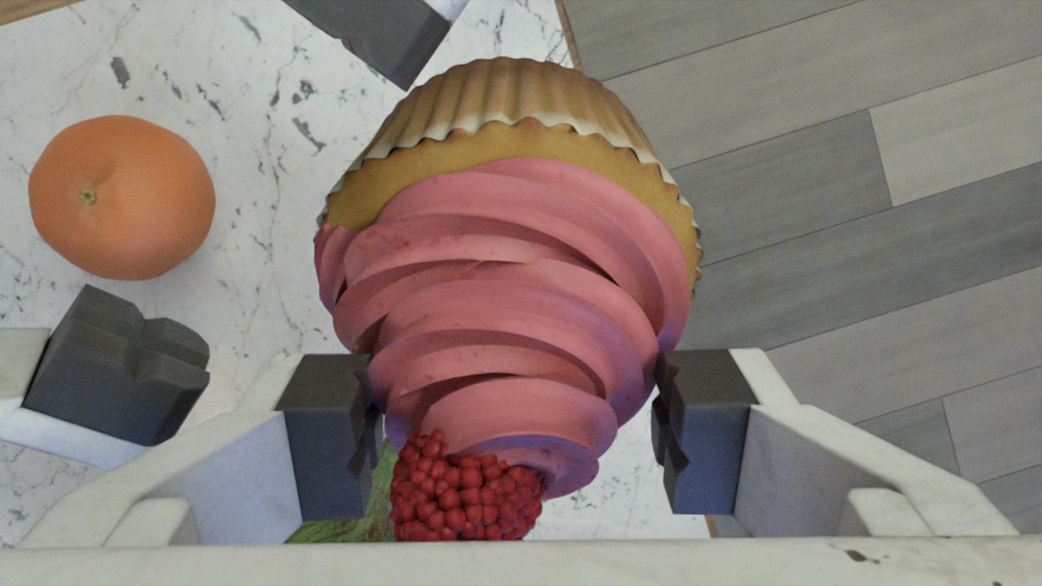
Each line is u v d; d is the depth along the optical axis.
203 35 0.293
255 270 0.302
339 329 0.107
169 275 0.301
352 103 0.297
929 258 1.050
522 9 0.296
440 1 0.079
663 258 0.101
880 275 1.049
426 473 0.086
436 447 0.087
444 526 0.083
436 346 0.090
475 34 0.297
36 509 0.308
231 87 0.295
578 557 0.052
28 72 0.291
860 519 0.066
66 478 0.308
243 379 0.307
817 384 1.061
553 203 0.091
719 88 1.015
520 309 0.089
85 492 0.070
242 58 0.294
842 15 1.012
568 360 0.093
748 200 1.032
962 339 1.063
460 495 0.084
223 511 0.080
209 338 0.304
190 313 0.303
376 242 0.096
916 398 1.069
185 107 0.295
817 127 1.026
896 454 0.075
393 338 0.096
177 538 0.065
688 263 0.113
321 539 0.263
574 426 0.089
